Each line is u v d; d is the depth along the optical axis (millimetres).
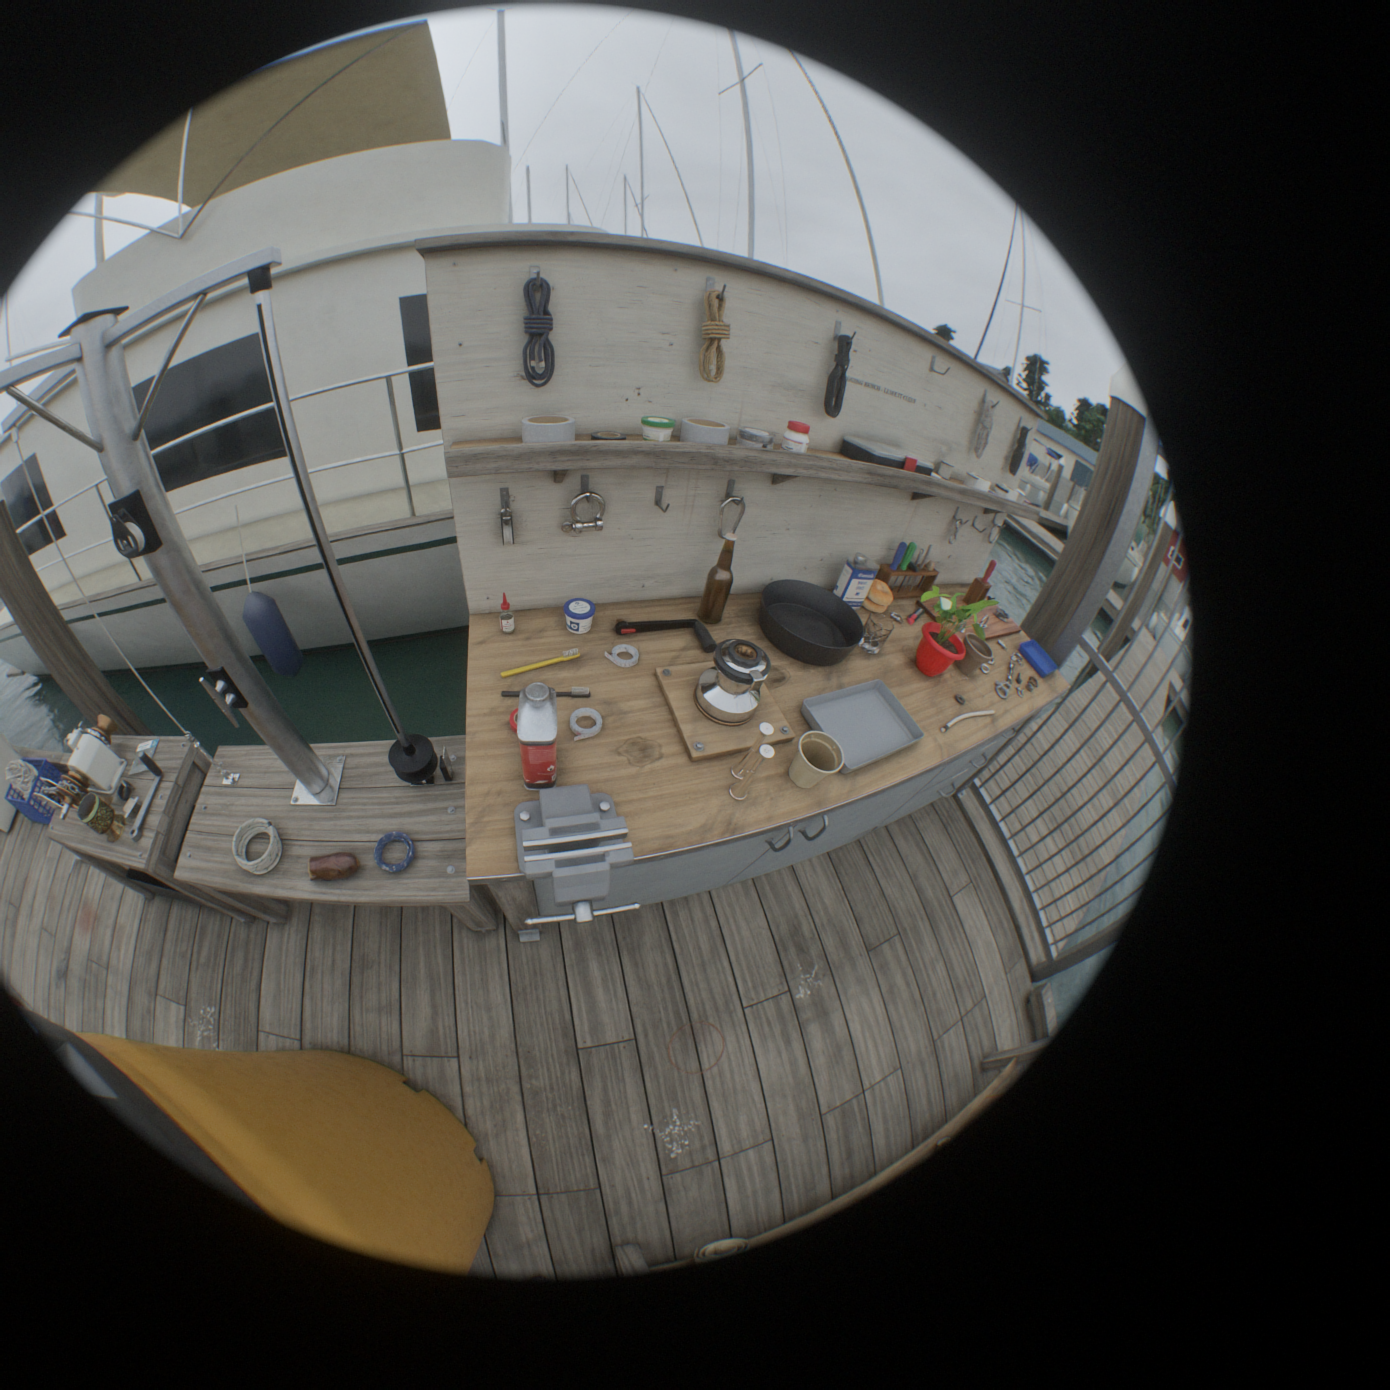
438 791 1050
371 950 1112
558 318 622
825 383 717
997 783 1354
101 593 1653
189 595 575
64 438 1309
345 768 1095
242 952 1012
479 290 570
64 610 1635
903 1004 757
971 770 1094
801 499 932
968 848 1151
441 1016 958
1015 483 889
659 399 746
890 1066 580
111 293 934
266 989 926
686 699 811
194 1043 658
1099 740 1264
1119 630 1732
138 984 745
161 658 2483
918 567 1080
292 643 1979
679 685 841
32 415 1062
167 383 1442
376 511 1990
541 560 986
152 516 467
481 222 1513
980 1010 563
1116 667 523
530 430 673
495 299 585
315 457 2006
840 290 532
